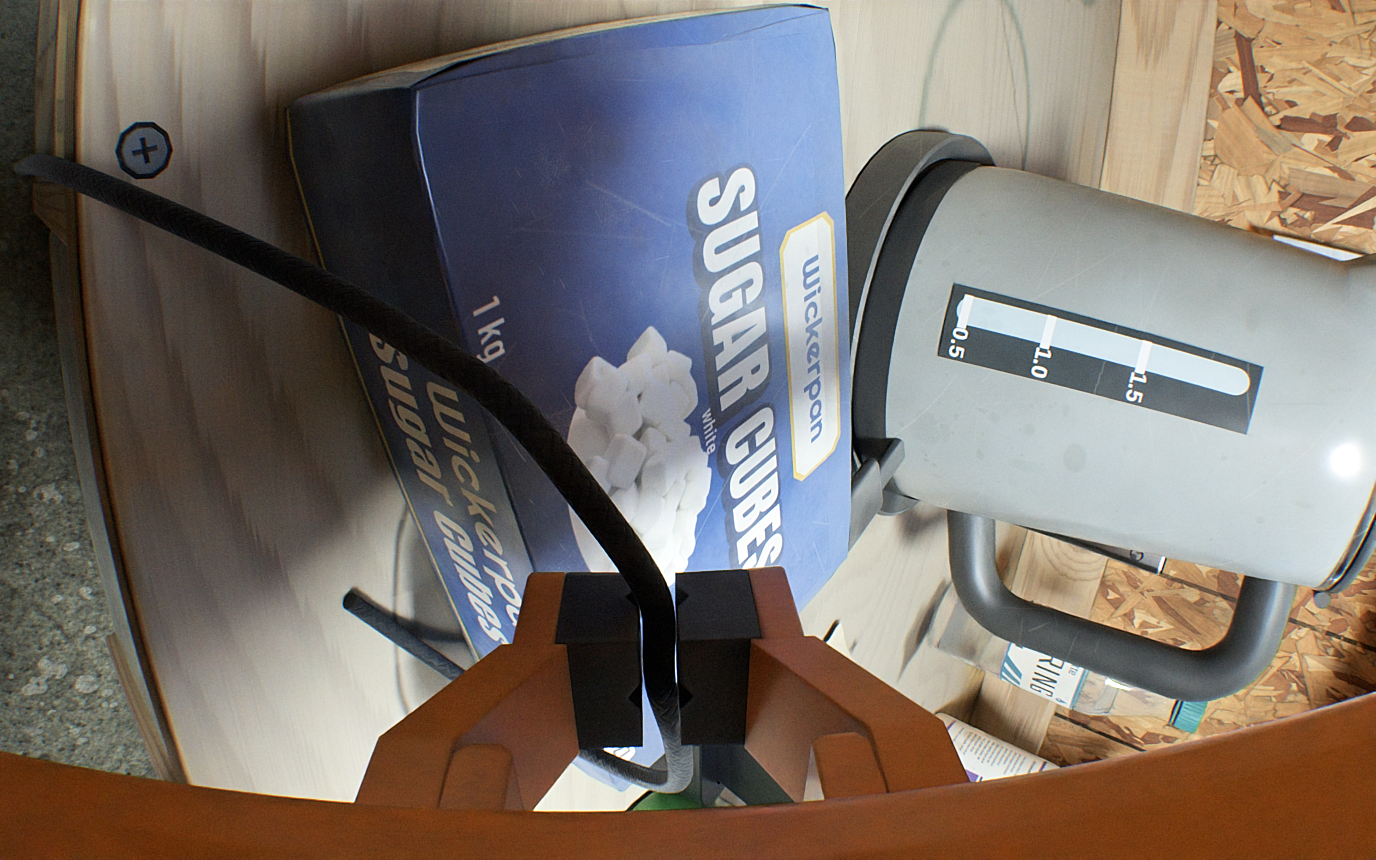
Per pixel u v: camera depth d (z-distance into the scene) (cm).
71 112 9.9
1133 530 25.0
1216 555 23.6
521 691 7.5
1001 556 67.1
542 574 9.5
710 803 27.6
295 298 13.5
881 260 27.6
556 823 5.0
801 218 16.7
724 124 13.8
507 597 14.9
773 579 9.5
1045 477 25.6
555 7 16.0
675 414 15.2
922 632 53.1
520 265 11.2
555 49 10.5
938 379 26.4
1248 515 21.4
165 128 10.6
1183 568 64.8
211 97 11.0
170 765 66.1
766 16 13.9
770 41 14.1
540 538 13.2
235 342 12.8
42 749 77.6
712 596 9.1
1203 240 23.1
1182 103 55.6
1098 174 61.4
